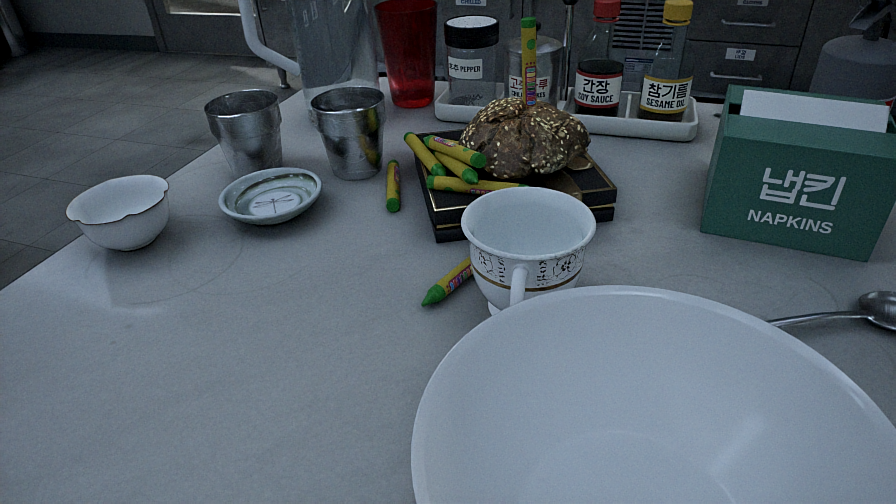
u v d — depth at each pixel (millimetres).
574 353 317
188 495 307
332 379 372
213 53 3771
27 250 1919
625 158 606
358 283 453
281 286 454
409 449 325
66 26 4070
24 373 387
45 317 436
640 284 435
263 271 471
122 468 322
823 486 247
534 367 311
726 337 293
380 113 562
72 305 446
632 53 2386
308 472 316
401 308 426
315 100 578
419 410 248
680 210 518
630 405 314
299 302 437
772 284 427
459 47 658
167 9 3719
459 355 278
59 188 2286
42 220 2081
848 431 244
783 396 274
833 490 243
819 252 454
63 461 327
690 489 284
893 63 1314
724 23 2144
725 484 283
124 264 489
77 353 401
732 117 462
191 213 555
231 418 349
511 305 334
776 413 276
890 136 423
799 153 420
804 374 266
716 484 285
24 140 2728
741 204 459
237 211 531
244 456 326
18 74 3672
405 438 332
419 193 565
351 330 409
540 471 297
